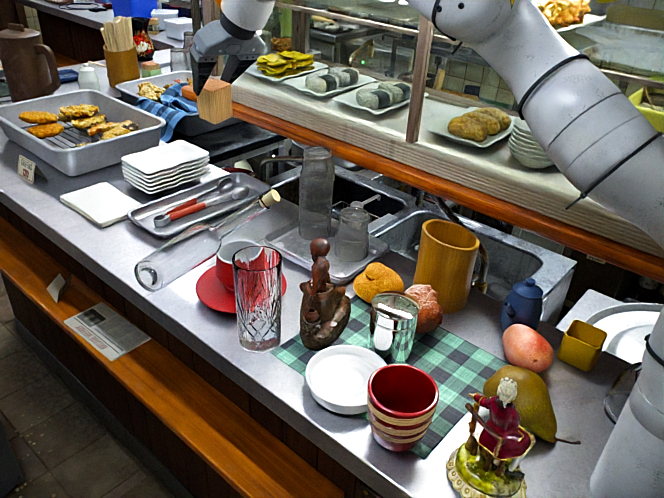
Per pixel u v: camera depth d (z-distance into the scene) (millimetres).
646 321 1299
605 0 2197
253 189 1317
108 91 1880
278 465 1067
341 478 1019
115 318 1394
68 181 1312
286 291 992
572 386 829
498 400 608
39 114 1456
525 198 897
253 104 1244
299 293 989
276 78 1307
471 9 596
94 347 1313
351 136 1090
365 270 964
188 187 1314
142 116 1499
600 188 564
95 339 1327
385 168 1032
